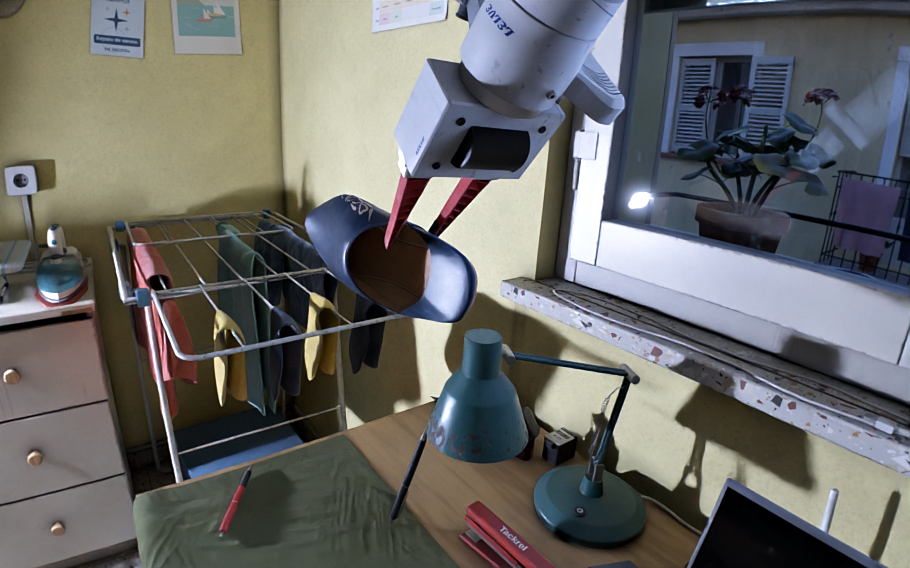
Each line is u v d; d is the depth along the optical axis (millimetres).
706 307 651
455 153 356
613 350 731
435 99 325
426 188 1065
